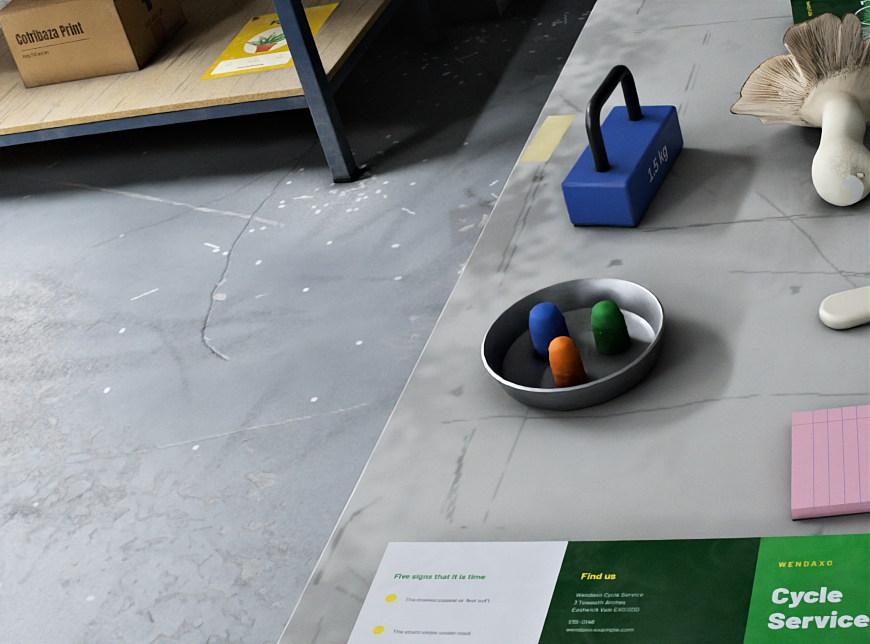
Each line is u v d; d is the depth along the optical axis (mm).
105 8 3113
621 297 914
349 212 2855
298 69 2831
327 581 791
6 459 2466
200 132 3373
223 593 2039
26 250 3121
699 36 1220
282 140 3211
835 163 933
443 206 2775
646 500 776
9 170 3524
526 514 793
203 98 2949
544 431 847
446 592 739
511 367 902
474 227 2681
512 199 1076
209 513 2198
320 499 2157
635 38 1249
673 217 998
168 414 2447
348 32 3028
